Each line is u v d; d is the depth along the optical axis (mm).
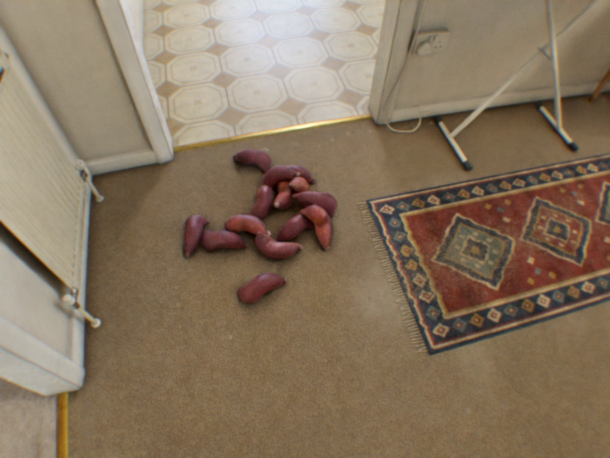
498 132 1881
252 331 1342
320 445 1149
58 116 1449
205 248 1519
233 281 1444
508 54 1731
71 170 1381
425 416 1192
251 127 1883
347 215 1606
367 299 1407
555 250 1512
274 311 1382
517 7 1534
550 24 1336
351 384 1247
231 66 2151
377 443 1151
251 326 1351
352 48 2251
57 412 1181
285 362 1285
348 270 1470
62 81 1342
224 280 1446
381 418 1190
